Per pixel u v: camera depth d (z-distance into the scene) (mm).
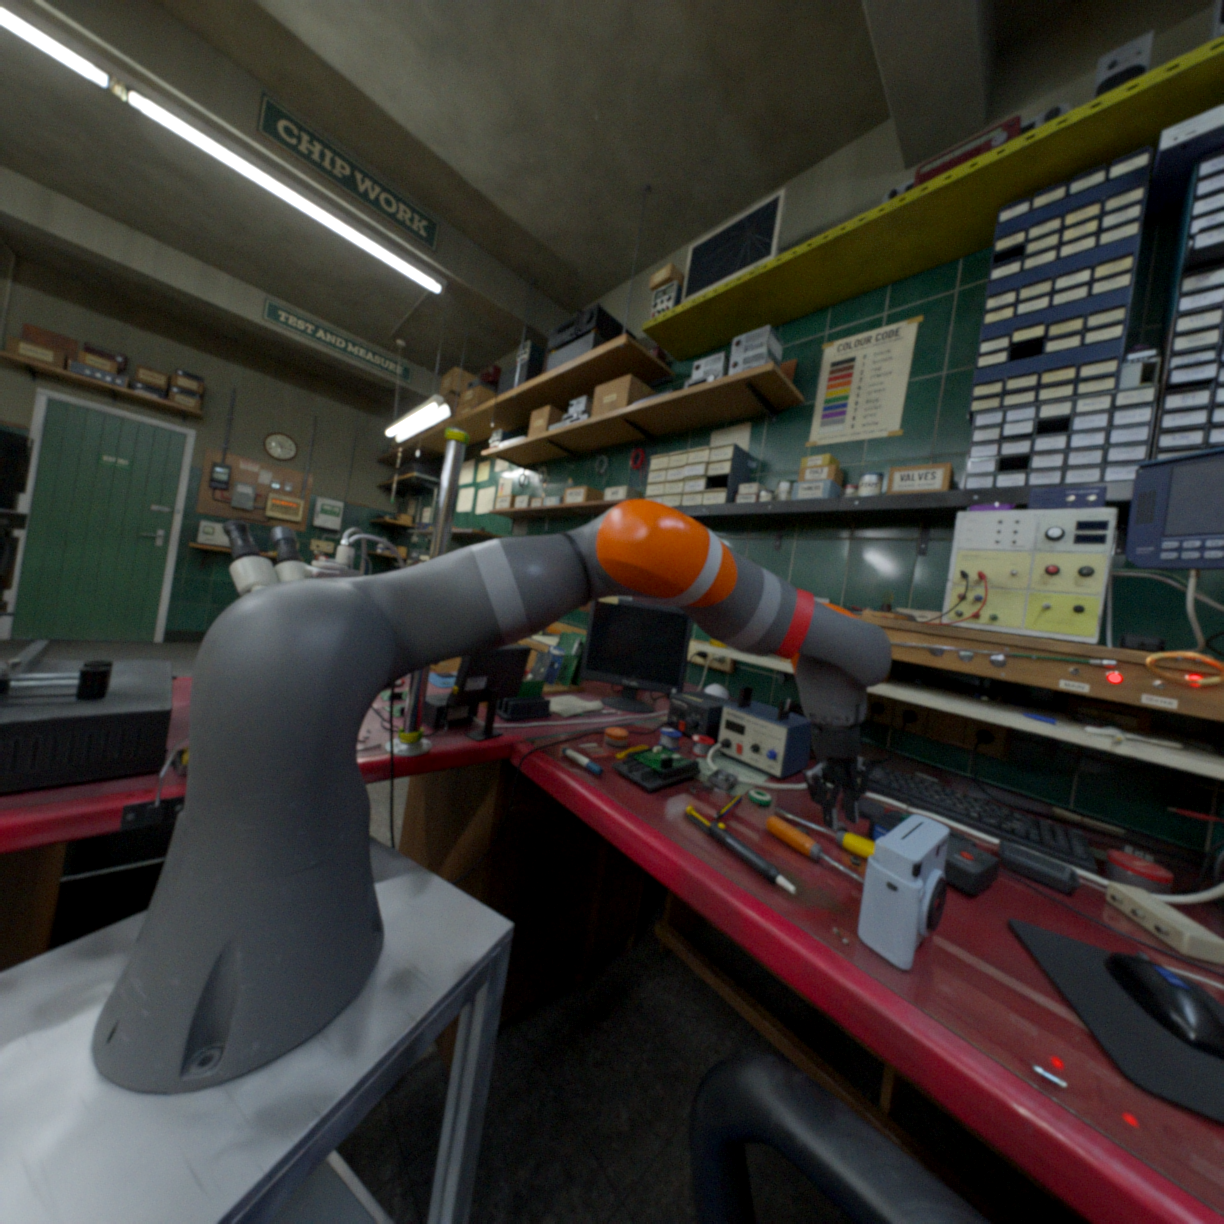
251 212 2450
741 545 1766
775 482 1689
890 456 1404
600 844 1198
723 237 1728
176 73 1582
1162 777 942
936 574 1278
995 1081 342
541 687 1106
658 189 1932
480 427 3371
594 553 558
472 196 2119
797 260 1429
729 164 1776
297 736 381
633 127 1693
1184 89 871
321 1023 416
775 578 628
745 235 1648
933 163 1207
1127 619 1003
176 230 2697
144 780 559
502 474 3398
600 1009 1149
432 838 1139
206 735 362
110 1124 330
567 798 746
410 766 750
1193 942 533
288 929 407
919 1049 373
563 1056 1020
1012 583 842
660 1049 1070
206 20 1560
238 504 4214
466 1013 559
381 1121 851
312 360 4273
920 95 1263
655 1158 860
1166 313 982
